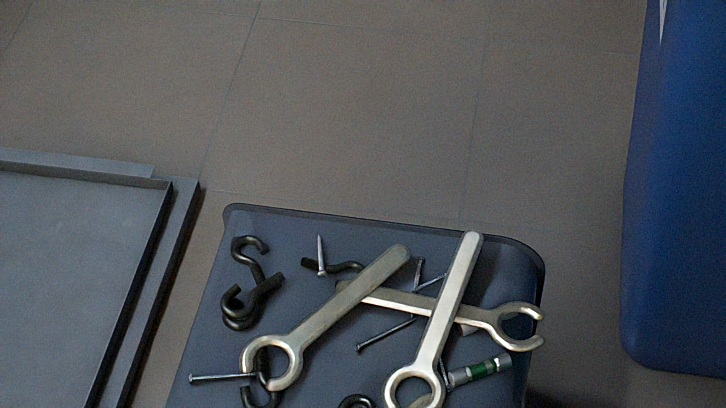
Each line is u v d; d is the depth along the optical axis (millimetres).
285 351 916
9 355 1191
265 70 1511
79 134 1439
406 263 990
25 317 1223
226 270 989
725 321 1088
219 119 1451
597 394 1171
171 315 1249
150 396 1181
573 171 1378
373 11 1587
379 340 937
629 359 1199
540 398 1170
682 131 893
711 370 1165
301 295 970
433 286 973
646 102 1055
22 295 1242
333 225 1021
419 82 1489
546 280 1270
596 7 1582
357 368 920
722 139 884
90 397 1140
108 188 1344
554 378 1185
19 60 1535
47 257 1277
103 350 1192
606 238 1308
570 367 1194
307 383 912
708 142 889
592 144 1407
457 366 919
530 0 1595
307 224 1022
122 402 1168
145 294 1242
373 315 954
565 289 1261
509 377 921
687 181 934
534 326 1091
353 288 949
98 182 1351
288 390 908
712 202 948
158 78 1505
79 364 1181
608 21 1562
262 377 903
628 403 1163
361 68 1509
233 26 1572
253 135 1431
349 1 1602
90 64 1526
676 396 1168
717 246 995
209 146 1420
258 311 960
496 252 996
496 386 909
